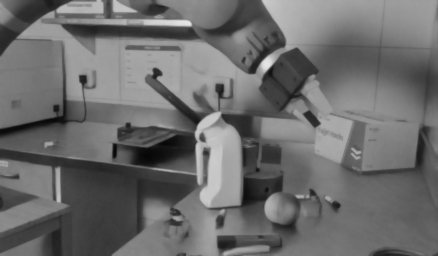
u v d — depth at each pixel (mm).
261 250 833
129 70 2248
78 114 2374
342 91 1928
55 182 1751
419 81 1822
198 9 757
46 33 2379
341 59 1909
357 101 1914
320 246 976
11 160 1764
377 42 1852
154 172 1535
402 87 1847
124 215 2220
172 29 2141
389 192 1355
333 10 1889
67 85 2387
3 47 1059
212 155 1174
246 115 2071
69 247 1194
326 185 1404
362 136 1528
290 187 1373
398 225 1105
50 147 1778
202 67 2120
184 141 1789
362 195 1320
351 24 1874
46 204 1184
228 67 2078
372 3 1835
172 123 2201
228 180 1171
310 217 1139
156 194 2310
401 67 1836
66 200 1775
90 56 2312
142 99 2252
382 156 1554
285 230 1054
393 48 1835
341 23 1886
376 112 1789
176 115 2187
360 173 1543
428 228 1092
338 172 1552
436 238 1036
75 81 2366
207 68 2113
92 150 1751
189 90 2160
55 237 1177
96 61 2305
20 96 2079
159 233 1017
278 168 1297
